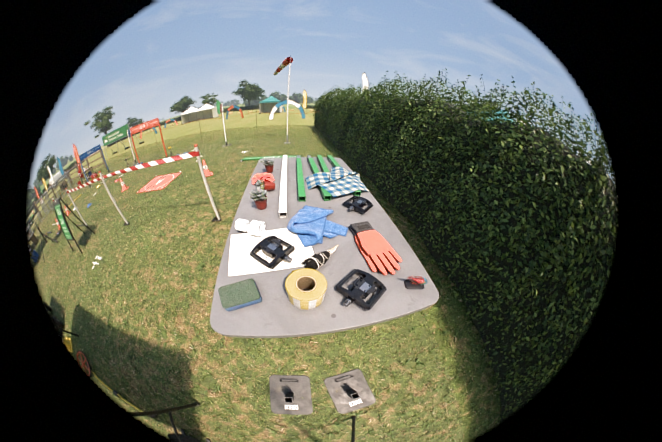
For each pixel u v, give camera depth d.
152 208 1.690
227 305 0.313
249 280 0.377
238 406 0.368
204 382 0.446
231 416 0.285
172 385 0.326
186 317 0.785
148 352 0.447
